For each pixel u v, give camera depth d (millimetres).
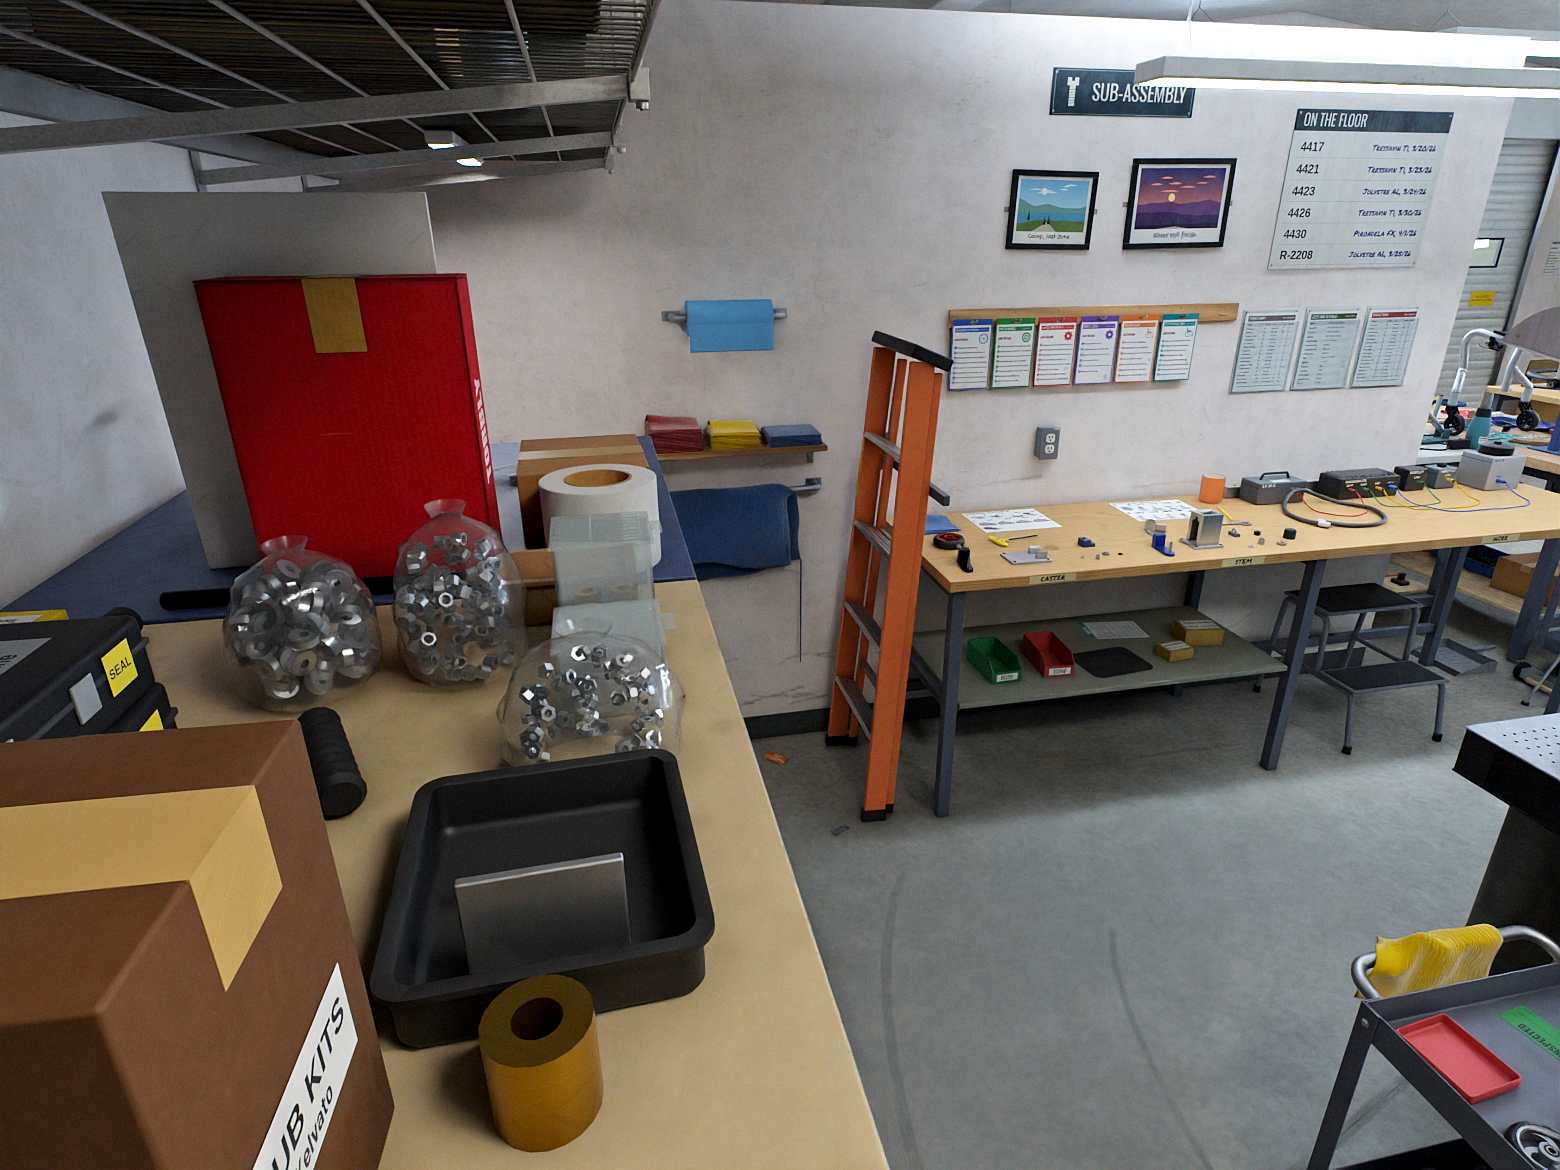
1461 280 3271
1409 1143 1865
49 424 1055
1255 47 2799
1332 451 3431
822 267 2768
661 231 2631
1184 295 3060
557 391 2738
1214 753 3251
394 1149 373
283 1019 287
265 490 914
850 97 2605
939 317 2906
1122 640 3182
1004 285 2913
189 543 1103
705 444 2812
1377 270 3182
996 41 2633
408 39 901
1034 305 2960
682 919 490
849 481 3053
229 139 1620
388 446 924
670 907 500
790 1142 375
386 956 421
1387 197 3081
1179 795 3012
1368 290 3204
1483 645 3948
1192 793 3022
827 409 2941
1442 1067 1395
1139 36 2713
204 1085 238
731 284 2729
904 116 2656
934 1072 2027
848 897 2560
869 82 2601
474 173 2165
